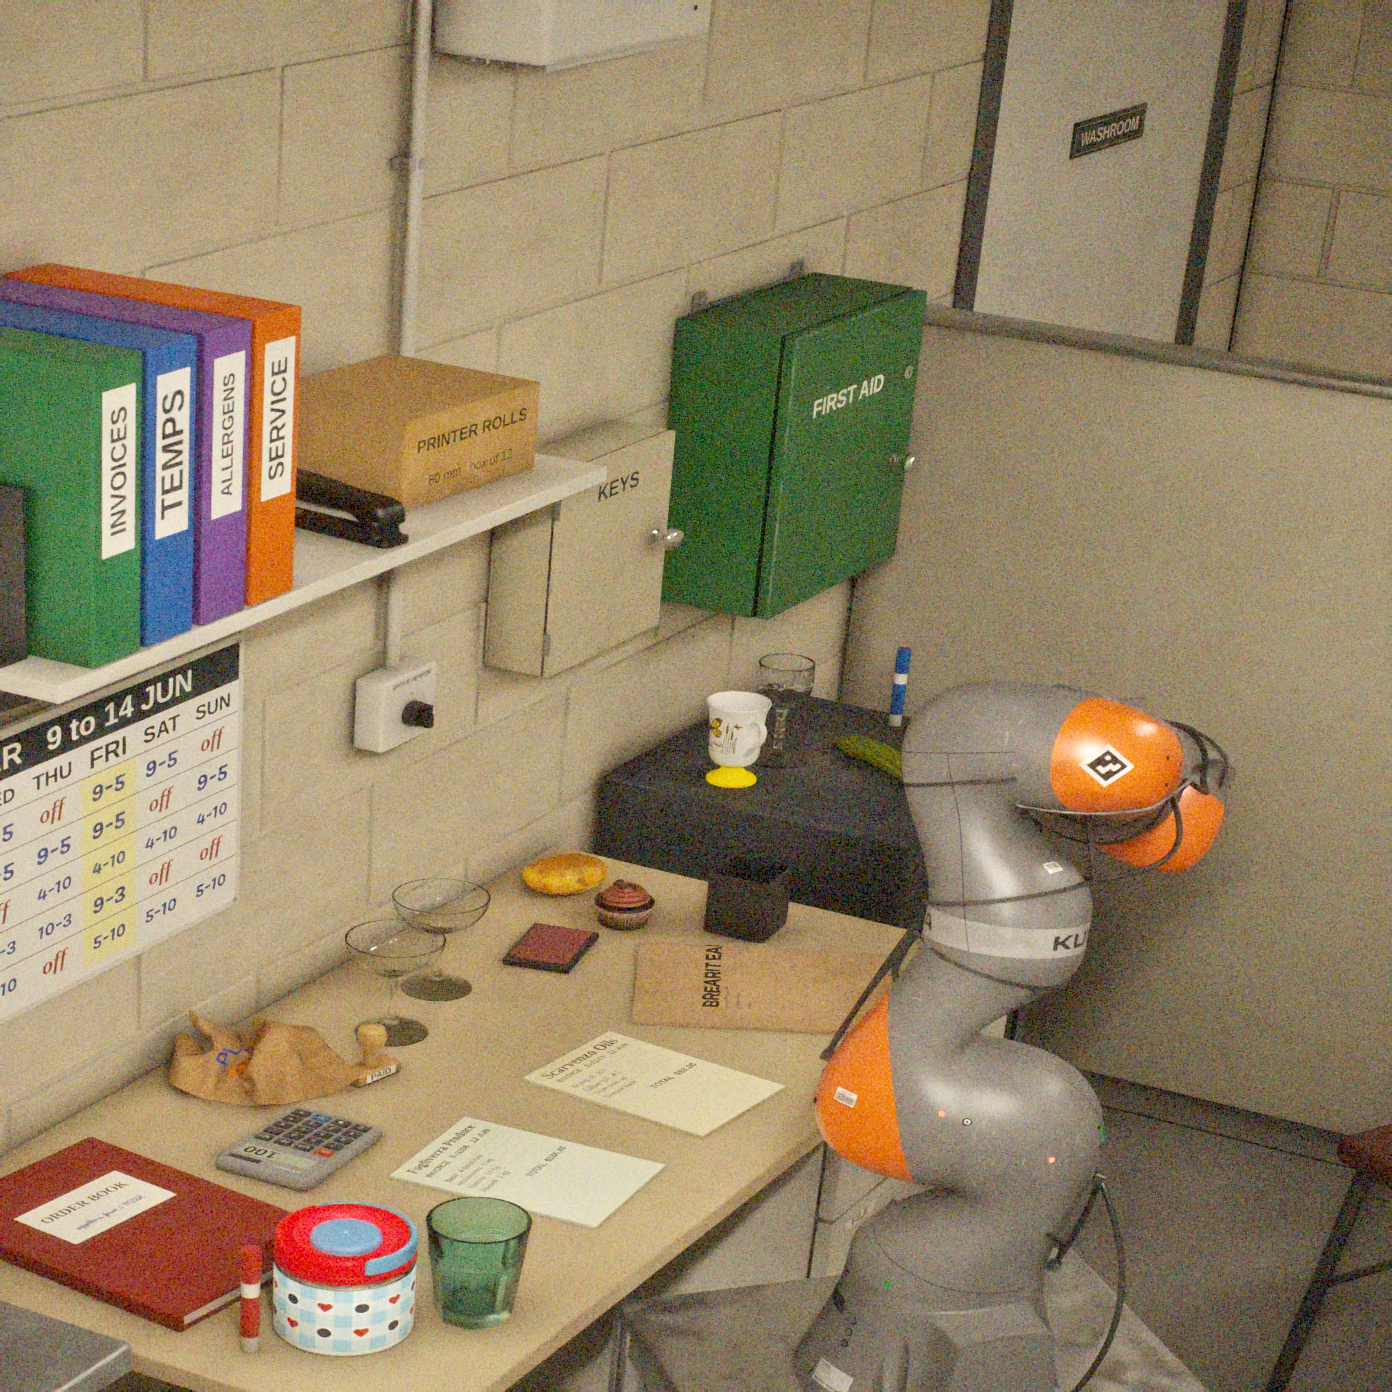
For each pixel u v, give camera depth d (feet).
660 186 12.221
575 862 12.627
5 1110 10.467
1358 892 14.411
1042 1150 9.383
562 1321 9.710
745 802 13.124
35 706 9.910
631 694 13.369
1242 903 14.697
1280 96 17.755
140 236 9.611
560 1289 9.886
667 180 12.252
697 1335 10.243
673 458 12.922
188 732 10.587
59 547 8.472
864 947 12.388
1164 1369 10.190
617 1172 10.583
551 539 11.862
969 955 9.307
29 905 10.127
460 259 11.181
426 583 11.683
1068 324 16.270
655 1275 12.021
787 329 12.581
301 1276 9.337
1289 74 17.682
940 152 14.278
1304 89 17.678
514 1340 9.593
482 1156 10.636
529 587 11.982
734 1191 10.529
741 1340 10.229
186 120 9.619
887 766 13.410
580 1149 10.719
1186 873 14.764
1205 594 14.156
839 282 13.402
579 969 12.067
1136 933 15.012
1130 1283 14.115
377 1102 10.979
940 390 14.329
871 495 13.526
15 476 8.440
